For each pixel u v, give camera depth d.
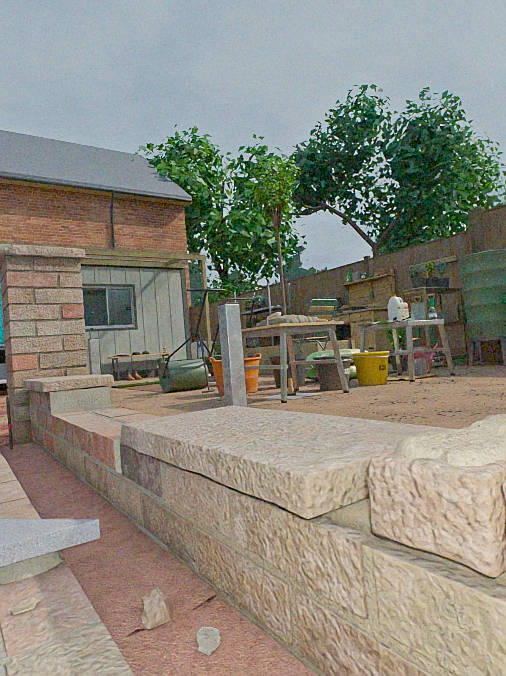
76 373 2.280
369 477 0.379
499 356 5.112
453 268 6.534
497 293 4.682
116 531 0.889
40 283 2.214
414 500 0.344
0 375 6.587
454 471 0.318
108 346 8.511
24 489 1.249
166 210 13.589
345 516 0.434
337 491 0.444
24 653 0.487
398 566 0.360
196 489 0.666
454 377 3.799
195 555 0.683
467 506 0.310
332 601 0.431
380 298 7.565
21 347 2.150
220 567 0.612
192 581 0.660
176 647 0.517
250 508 0.541
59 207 11.900
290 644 0.488
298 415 0.792
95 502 1.077
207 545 0.641
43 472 1.450
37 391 1.903
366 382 3.660
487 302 4.721
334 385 3.500
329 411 2.412
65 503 1.099
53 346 2.229
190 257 8.463
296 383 3.710
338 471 0.449
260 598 0.532
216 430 0.709
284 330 3.009
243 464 0.510
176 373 4.466
